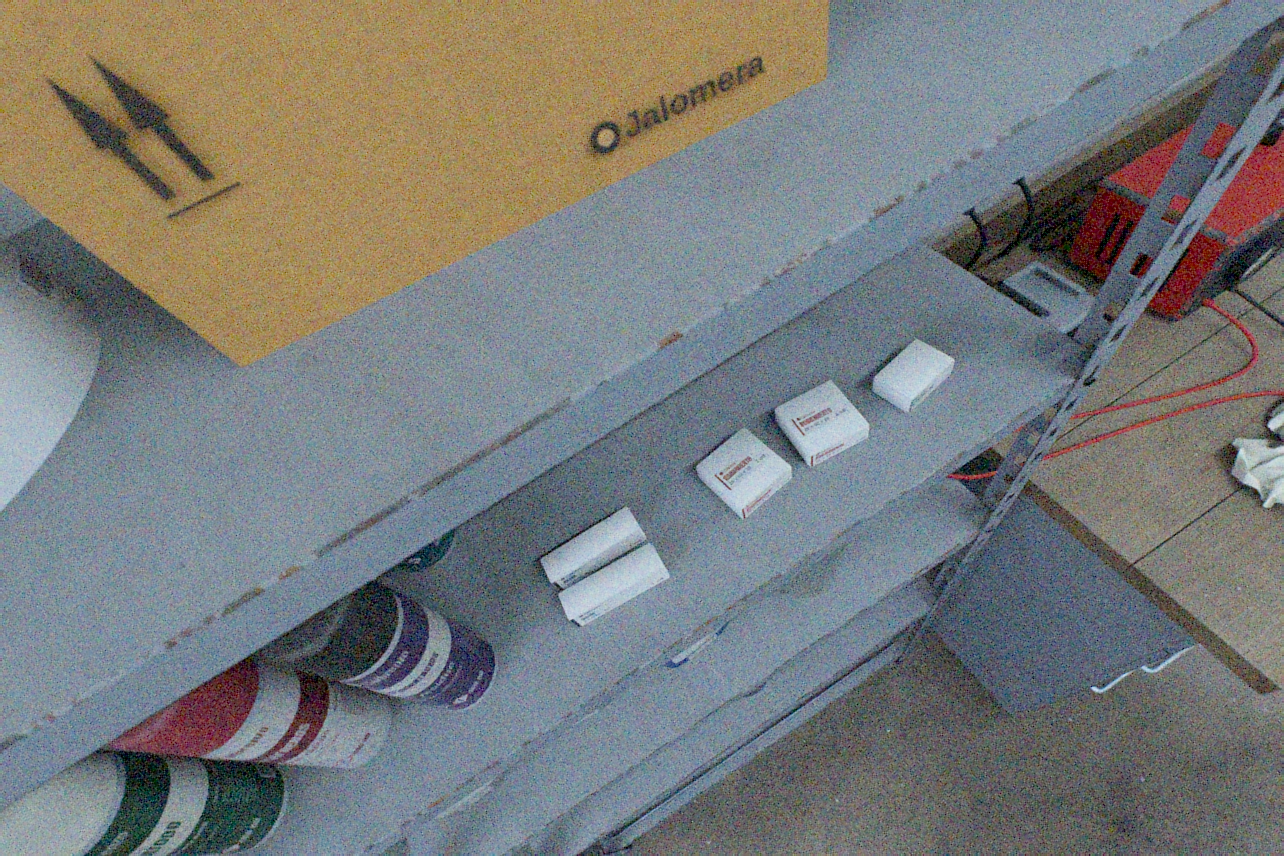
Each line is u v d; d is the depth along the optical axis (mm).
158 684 206
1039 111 228
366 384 238
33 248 382
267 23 181
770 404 569
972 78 248
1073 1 259
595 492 564
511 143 236
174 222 211
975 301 574
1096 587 864
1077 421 837
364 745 467
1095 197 867
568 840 1052
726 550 503
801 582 812
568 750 771
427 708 494
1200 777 1287
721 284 220
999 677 1354
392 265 256
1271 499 724
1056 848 1283
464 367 230
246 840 452
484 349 233
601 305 230
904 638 1457
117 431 261
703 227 239
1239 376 816
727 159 259
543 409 209
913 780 1404
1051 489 798
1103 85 234
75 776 347
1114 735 1359
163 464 242
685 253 234
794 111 265
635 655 476
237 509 219
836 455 525
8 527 245
